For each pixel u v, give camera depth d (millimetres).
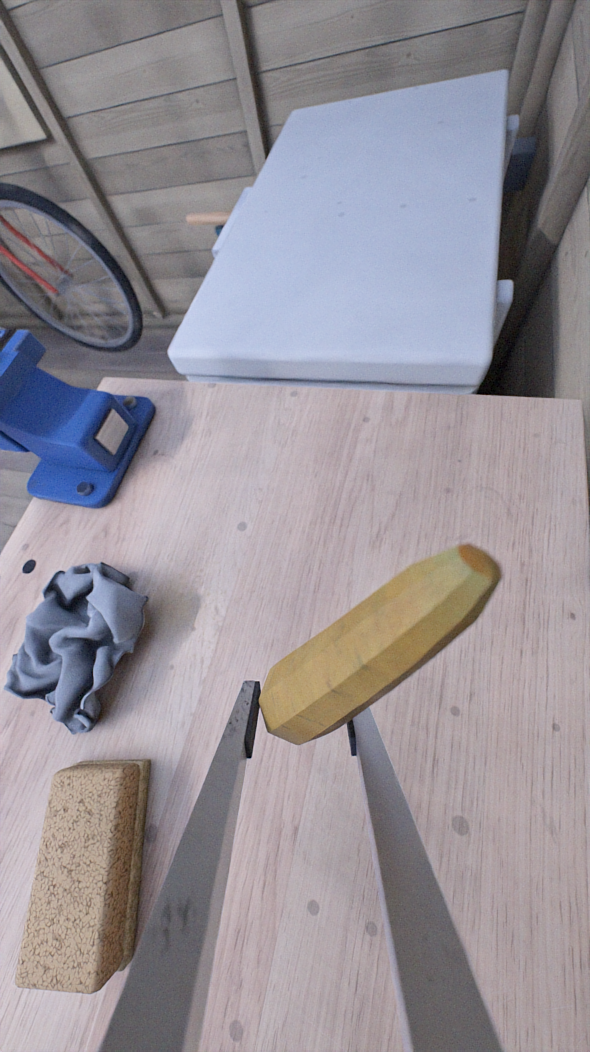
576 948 209
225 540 373
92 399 402
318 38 1017
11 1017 249
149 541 392
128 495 426
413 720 273
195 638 335
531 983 207
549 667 269
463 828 241
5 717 342
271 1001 226
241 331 588
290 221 698
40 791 307
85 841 251
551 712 257
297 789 270
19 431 383
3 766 323
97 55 1166
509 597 294
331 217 674
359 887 240
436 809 248
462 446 361
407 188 662
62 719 314
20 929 269
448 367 489
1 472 1841
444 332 496
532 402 366
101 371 2024
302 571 341
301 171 773
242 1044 221
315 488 376
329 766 272
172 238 1649
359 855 247
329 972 226
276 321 580
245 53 1048
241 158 1313
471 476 346
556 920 215
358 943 229
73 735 321
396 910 78
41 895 243
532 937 215
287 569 345
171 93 1206
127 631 315
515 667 273
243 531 373
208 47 1087
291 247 660
